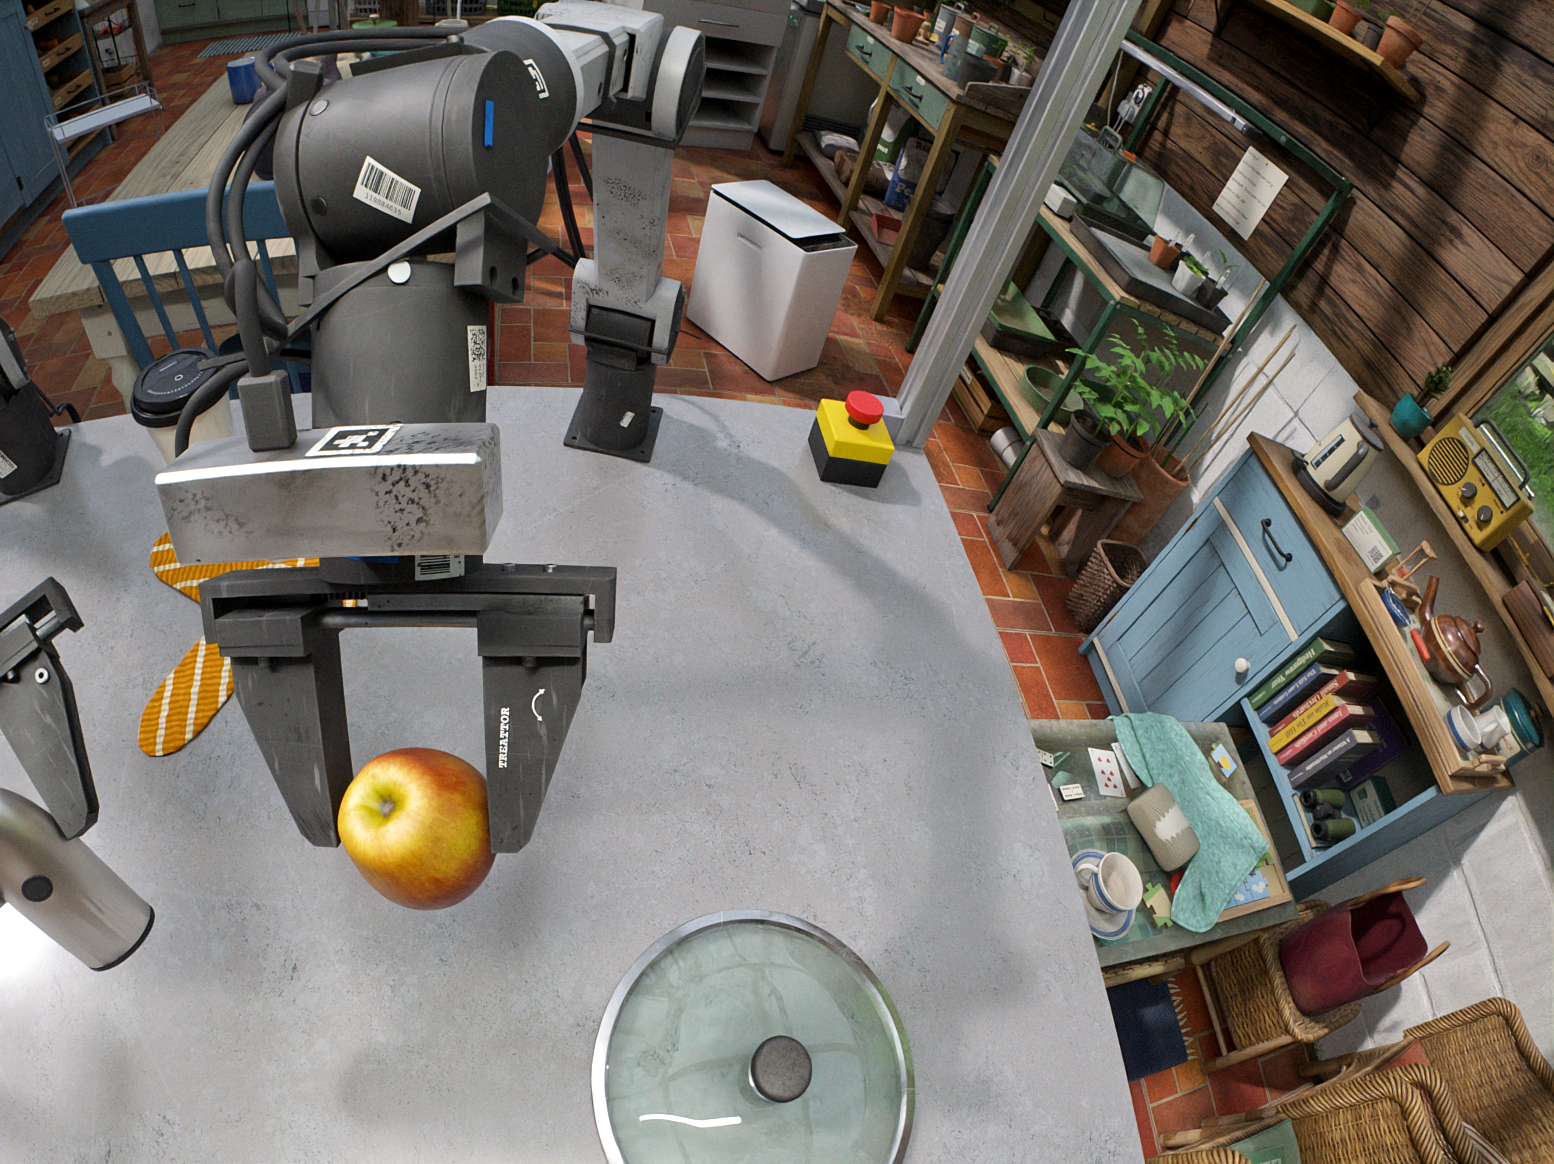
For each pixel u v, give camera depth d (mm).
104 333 894
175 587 513
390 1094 424
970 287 611
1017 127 486
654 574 626
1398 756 1389
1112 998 1576
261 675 227
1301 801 1361
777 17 2469
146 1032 394
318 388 182
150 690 479
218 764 473
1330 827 1309
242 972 426
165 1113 380
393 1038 437
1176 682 1673
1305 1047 1674
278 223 735
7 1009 369
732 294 2045
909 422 762
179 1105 385
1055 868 604
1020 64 2070
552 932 488
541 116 175
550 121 196
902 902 557
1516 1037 1066
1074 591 2026
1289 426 1542
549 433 672
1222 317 1589
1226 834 1232
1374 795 1388
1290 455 1322
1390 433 1163
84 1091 368
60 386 1601
